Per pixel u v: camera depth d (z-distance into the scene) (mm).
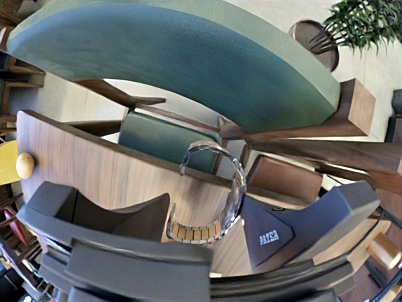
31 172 185
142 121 464
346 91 58
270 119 123
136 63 135
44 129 184
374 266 465
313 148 196
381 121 788
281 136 163
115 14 63
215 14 58
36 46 84
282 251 56
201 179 186
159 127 465
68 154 189
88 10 60
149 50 100
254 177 483
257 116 137
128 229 64
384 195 675
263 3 706
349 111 55
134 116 462
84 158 188
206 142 123
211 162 482
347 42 297
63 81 888
